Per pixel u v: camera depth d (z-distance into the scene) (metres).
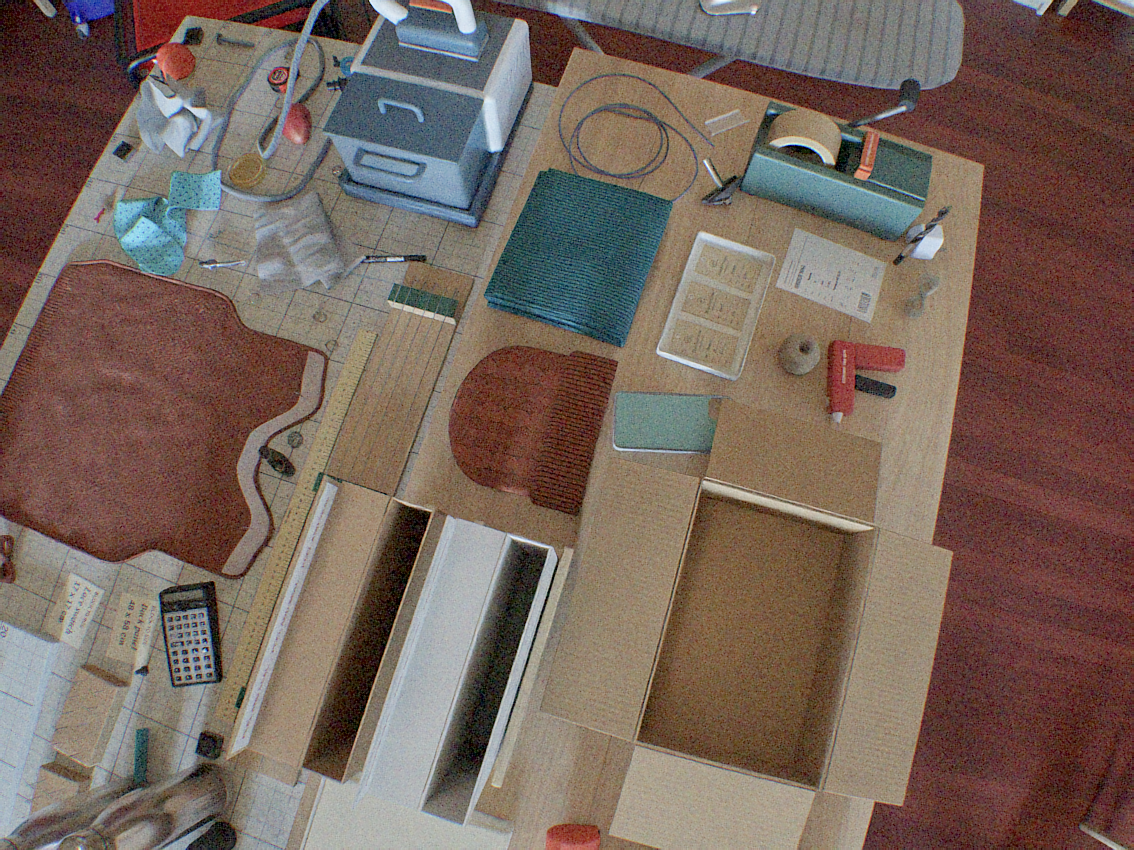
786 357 0.873
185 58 1.113
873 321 0.926
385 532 0.592
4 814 0.833
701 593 0.836
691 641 0.822
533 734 0.798
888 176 0.873
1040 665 1.663
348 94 0.938
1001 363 1.866
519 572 0.795
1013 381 1.853
